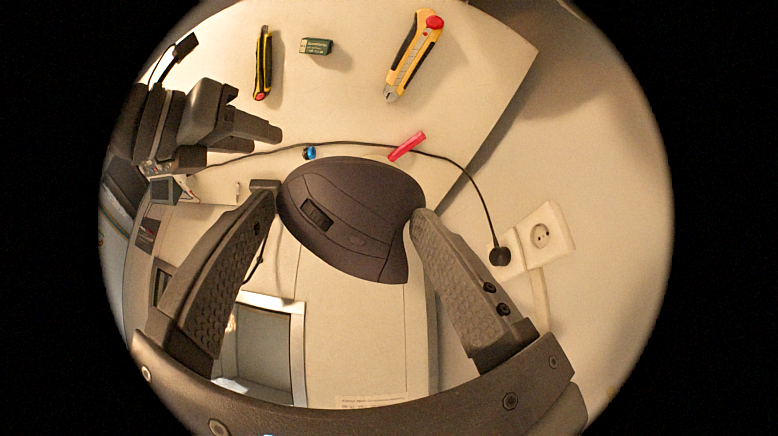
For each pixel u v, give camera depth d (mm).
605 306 87
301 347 373
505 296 59
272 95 227
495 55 166
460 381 355
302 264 497
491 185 391
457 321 68
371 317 466
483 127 303
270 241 505
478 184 443
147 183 460
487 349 51
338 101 263
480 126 302
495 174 376
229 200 482
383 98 263
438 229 98
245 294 399
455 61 194
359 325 448
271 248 495
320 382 337
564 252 167
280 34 131
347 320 448
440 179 449
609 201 106
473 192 465
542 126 222
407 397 352
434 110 282
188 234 414
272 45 144
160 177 237
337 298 473
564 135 177
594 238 133
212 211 489
